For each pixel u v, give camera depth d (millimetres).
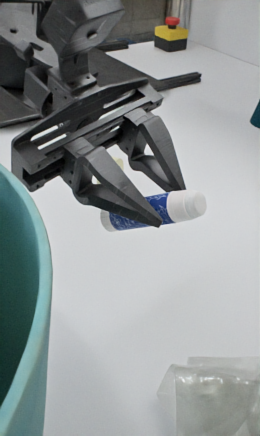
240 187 658
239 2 1116
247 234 567
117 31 2278
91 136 344
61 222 569
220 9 1173
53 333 427
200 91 971
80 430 352
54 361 402
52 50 374
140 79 382
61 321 439
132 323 442
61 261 510
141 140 374
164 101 914
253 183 669
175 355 414
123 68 991
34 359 132
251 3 1088
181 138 780
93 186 357
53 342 419
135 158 389
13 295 259
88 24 284
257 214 604
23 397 123
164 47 1197
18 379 126
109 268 504
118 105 385
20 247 223
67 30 286
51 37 301
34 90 376
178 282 491
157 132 353
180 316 452
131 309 456
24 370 129
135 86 383
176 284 489
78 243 537
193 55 1184
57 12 283
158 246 540
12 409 119
